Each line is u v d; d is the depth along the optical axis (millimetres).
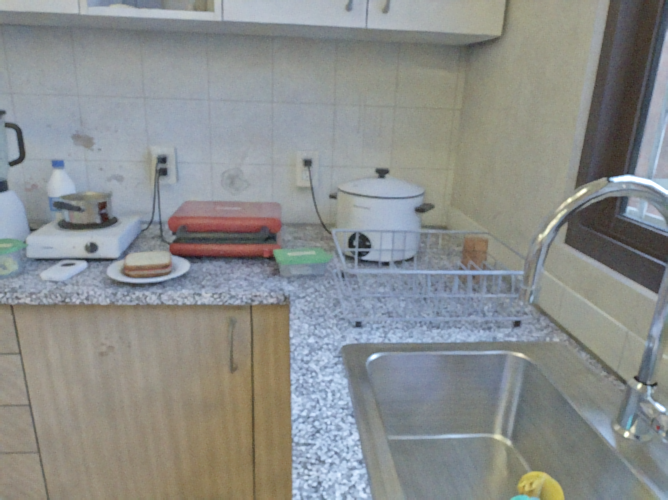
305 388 768
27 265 1232
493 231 1377
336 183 1677
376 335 947
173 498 1335
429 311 1006
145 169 1606
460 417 928
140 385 1217
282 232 1611
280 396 1262
